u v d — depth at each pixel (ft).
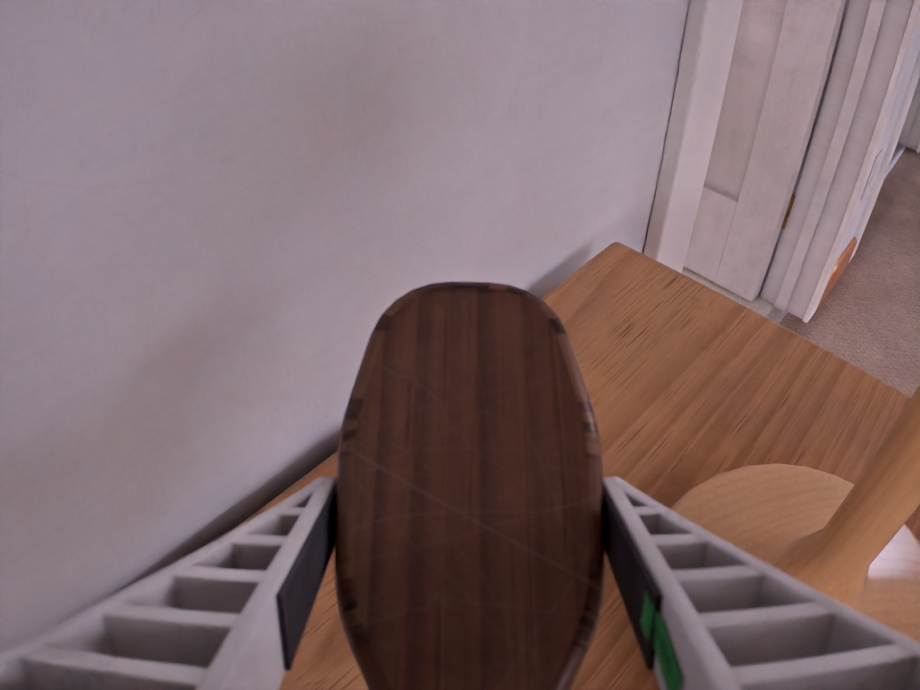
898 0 3.453
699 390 1.143
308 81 0.754
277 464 1.050
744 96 4.462
